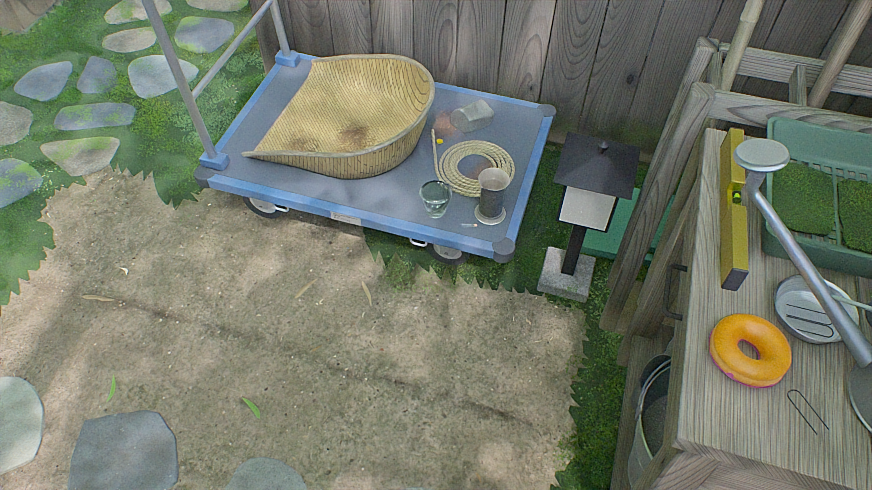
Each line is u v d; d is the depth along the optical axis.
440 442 1.629
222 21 2.655
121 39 2.571
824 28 1.695
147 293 1.875
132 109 2.332
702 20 1.768
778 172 1.119
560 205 1.618
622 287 1.663
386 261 1.958
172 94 2.386
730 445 0.845
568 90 2.055
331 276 1.923
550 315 1.853
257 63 2.501
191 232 2.011
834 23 1.679
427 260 1.959
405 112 2.031
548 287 1.870
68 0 2.718
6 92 2.373
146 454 1.595
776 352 0.884
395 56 1.992
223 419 1.656
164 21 2.648
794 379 0.902
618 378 1.737
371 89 2.085
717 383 0.896
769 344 0.895
